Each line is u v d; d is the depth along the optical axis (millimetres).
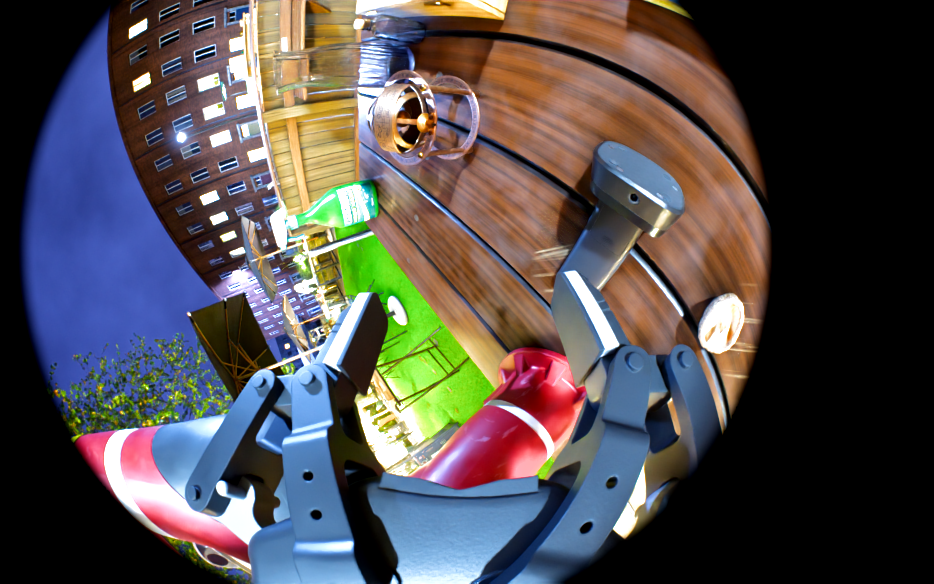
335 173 1865
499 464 149
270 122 1263
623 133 101
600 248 143
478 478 142
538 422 177
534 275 239
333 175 1870
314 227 2045
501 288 296
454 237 353
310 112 1318
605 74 88
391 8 177
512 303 284
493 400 249
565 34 94
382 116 194
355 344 69
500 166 231
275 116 1200
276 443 50
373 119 204
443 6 139
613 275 147
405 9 176
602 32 64
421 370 3183
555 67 123
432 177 347
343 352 63
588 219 159
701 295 57
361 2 194
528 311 261
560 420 172
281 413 55
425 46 234
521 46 137
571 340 54
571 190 170
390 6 167
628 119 91
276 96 1158
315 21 893
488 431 192
